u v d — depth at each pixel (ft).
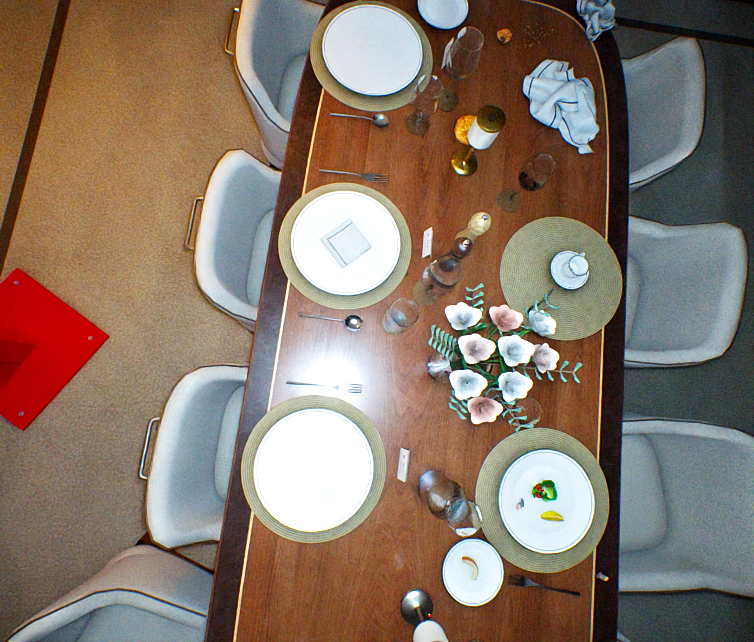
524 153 4.239
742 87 7.520
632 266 5.130
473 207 4.108
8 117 6.343
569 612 3.646
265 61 4.411
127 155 6.413
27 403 5.763
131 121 6.495
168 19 6.787
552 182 4.220
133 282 6.151
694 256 4.432
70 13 6.659
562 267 4.007
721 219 7.117
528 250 4.082
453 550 3.596
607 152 4.321
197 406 3.693
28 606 5.467
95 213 6.247
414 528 3.636
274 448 3.585
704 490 4.291
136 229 6.264
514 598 3.624
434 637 2.908
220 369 3.767
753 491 3.844
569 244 4.128
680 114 4.347
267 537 3.527
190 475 3.779
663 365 4.234
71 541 5.607
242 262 4.486
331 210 3.937
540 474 3.759
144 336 6.055
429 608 3.510
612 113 4.391
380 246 3.933
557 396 3.909
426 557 3.610
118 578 3.736
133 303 6.108
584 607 3.662
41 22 6.597
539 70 4.376
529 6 4.490
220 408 4.329
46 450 5.737
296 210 3.943
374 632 3.493
